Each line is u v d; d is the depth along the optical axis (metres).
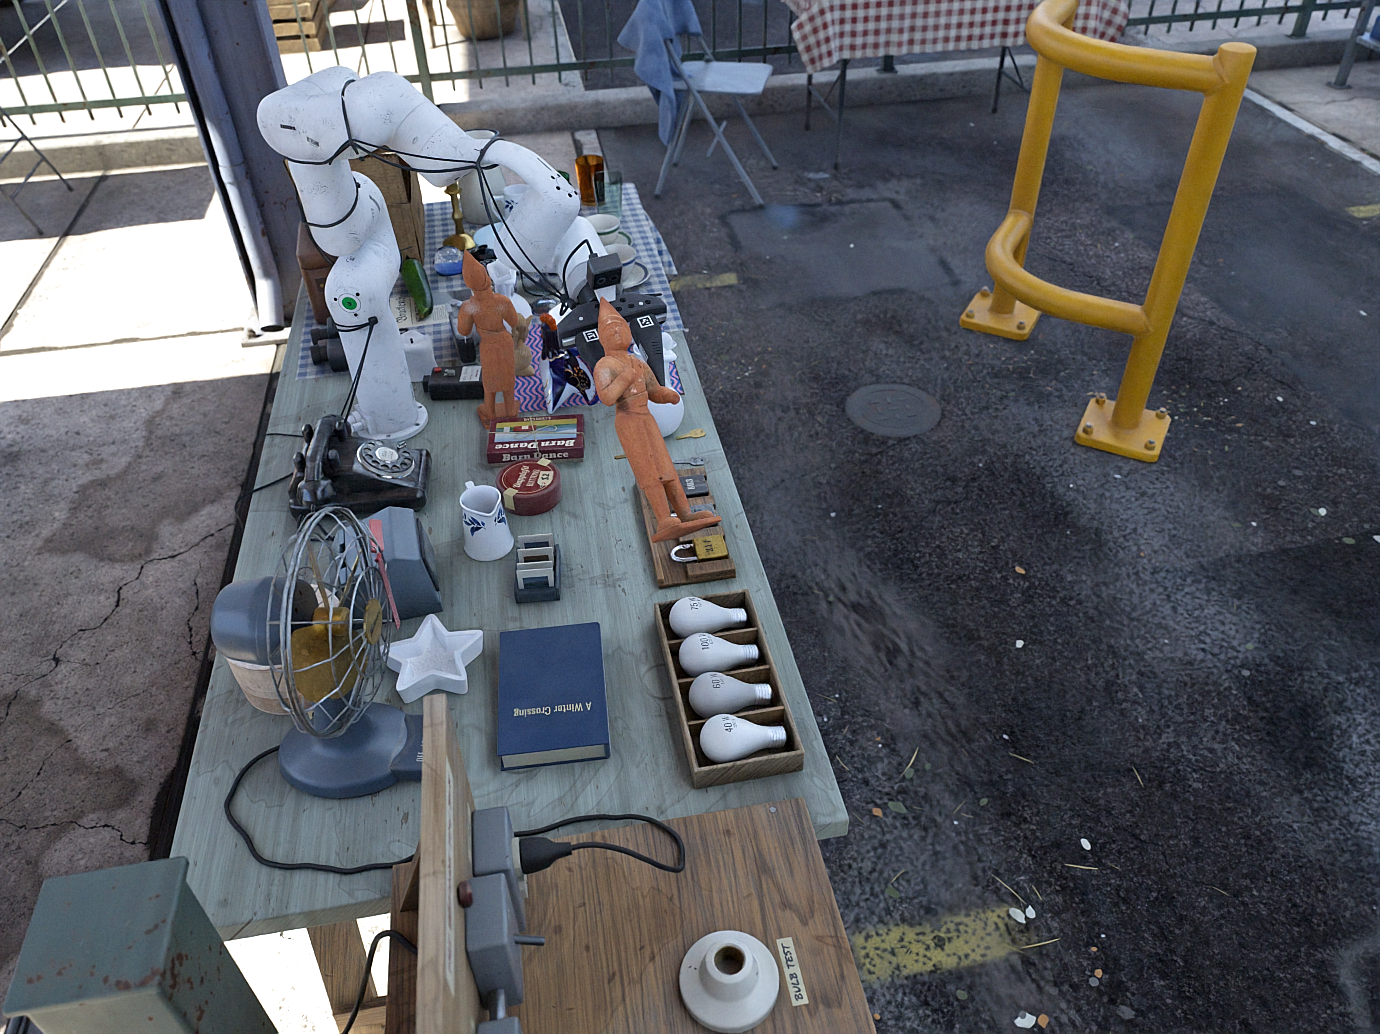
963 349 3.454
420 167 1.423
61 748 2.282
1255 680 2.347
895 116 5.122
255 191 3.374
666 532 1.286
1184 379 3.286
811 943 1.082
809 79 4.862
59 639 2.535
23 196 4.620
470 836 0.999
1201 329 3.515
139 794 2.185
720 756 1.247
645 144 4.918
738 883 1.136
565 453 1.748
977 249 4.006
